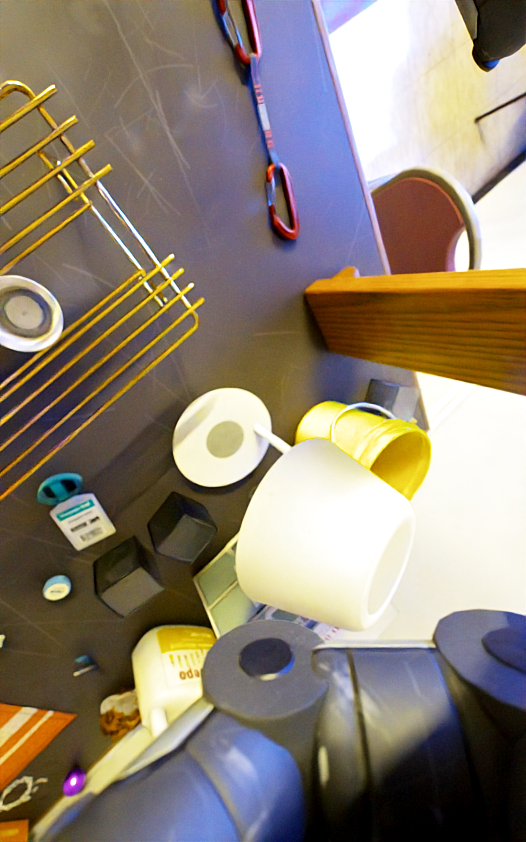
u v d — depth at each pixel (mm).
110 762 737
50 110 329
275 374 577
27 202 345
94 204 372
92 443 468
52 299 338
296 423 643
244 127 416
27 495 451
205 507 610
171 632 650
